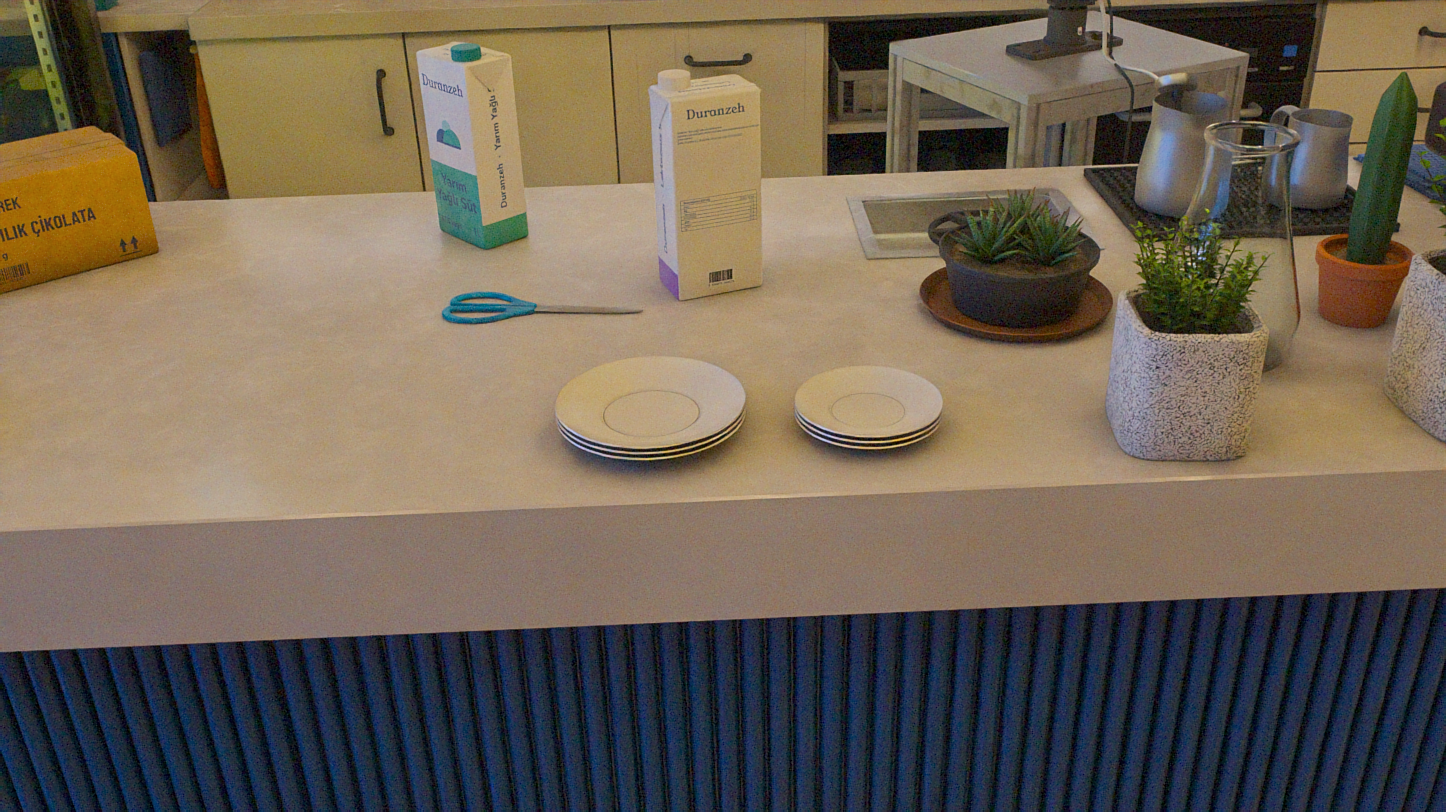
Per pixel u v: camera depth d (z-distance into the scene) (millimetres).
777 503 987
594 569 1009
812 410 1050
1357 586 1042
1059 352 1173
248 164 2603
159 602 1010
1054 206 1490
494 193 1399
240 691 1104
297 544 989
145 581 1000
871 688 1138
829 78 2908
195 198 2751
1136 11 2543
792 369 1159
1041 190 1523
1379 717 1172
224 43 2492
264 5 2524
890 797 1191
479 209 1396
